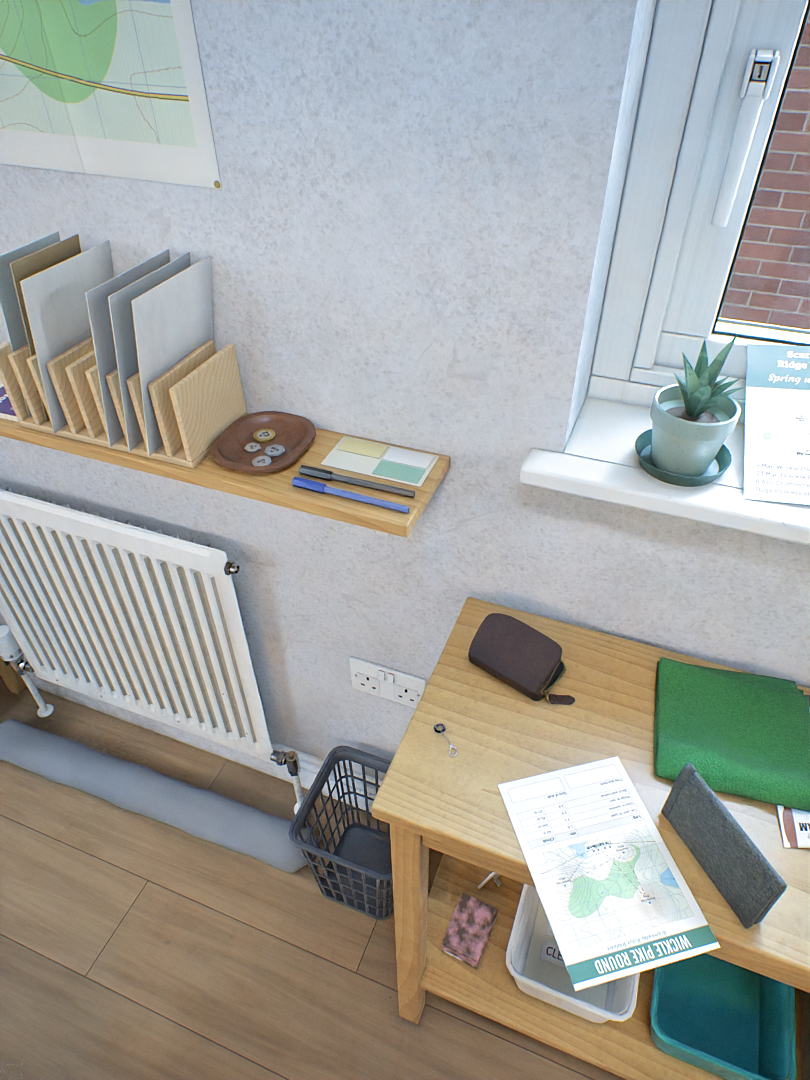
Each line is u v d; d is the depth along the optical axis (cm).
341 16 64.2
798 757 79.9
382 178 71.8
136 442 90.1
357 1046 124.6
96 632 141.0
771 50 66.6
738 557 83.9
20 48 77.5
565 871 72.1
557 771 80.6
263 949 136.5
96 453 92.2
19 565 135.5
